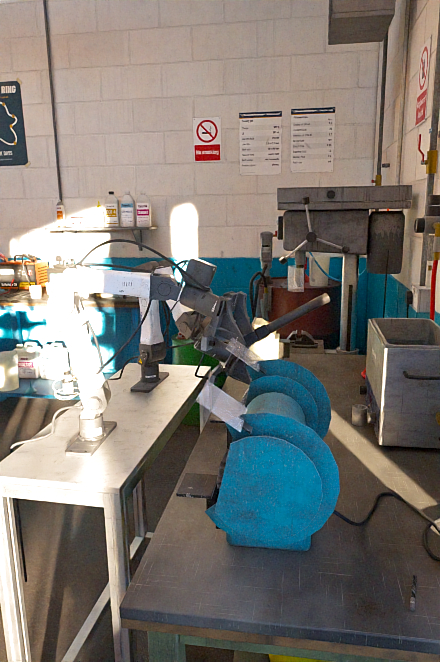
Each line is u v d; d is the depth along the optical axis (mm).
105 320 4181
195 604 791
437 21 1876
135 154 3845
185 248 3946
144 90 3733
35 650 1815
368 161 3604
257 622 756
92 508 2675
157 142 3800
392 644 728
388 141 2962
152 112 3758
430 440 1253
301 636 749
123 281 1273
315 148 3635
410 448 1288
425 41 2064
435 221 1600
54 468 1235
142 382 1809
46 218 4065
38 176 3999
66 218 4040
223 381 3689
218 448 1304
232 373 1613
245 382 1627
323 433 1090
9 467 1243
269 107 3626
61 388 3884
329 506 810
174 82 3688
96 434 1359
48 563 2263
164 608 784
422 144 2076
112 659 1774
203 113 3704
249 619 760
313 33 3479
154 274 1313
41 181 4005
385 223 2167
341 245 2222
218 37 3576
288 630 750
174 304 1636
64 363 4085
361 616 763
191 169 3806
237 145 3717
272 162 3701
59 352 4020
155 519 2572
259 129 3665
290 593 810
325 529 970
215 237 3891
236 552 909
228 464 794
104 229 3784
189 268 1277
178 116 3736
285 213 2230
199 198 3844
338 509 1033
